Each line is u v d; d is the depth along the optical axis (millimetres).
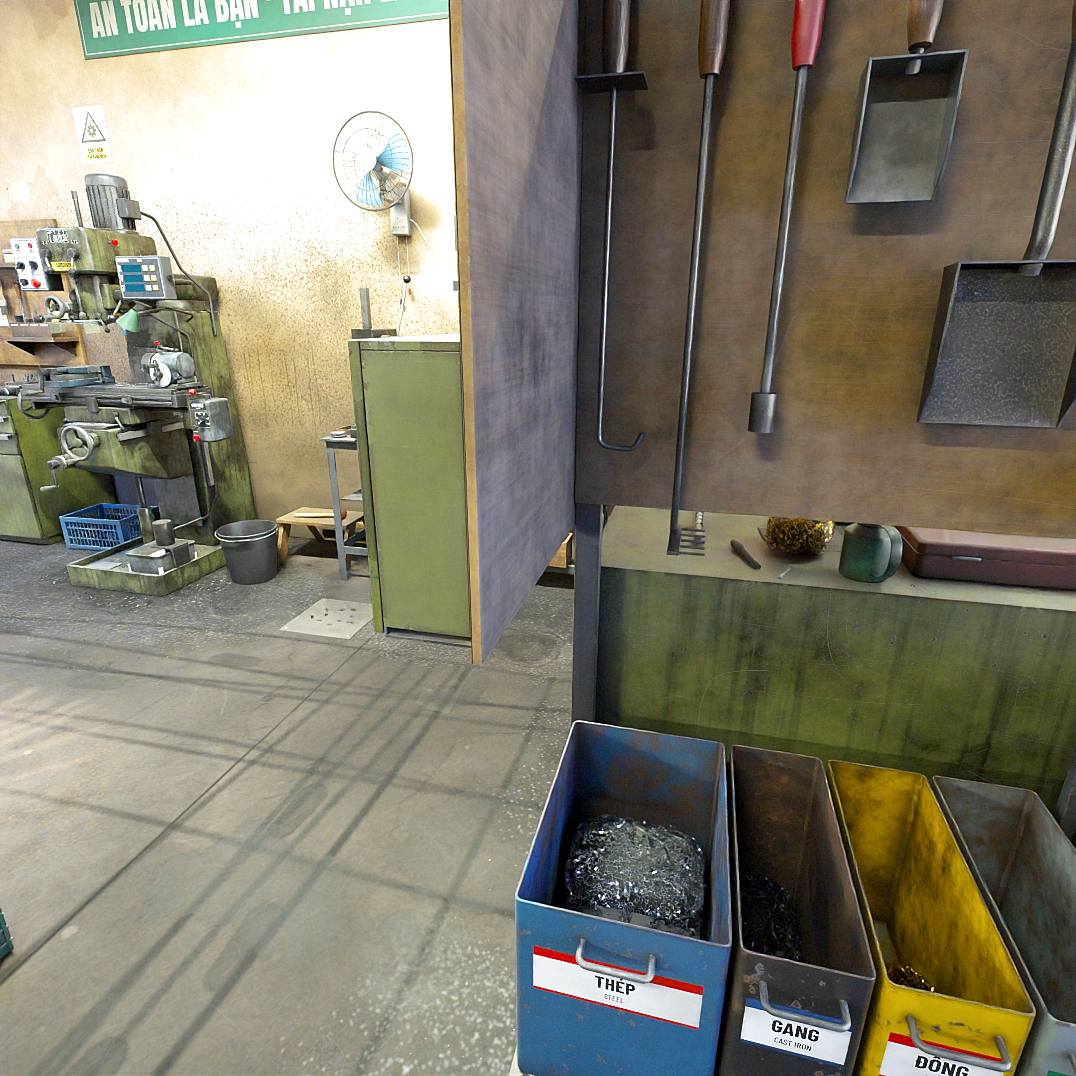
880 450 842
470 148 460
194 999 1262
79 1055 1165
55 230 2710
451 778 1870
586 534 993
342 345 3456
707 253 819
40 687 2323
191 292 3304
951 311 748
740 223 799
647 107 785
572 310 846
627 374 892
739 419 874
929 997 634
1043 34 675
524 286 621
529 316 647
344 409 3575
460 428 521
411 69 2939
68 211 3612
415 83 2953
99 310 2873
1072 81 629
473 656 590
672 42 757
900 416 823
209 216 3411
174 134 3316
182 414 3292
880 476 852
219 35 3097
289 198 3272
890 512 863
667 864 978
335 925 1416
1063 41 673
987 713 966
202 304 3321
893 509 861
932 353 752
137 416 2958
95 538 3650
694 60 758
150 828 1683
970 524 843
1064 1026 607
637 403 901
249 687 2327
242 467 3698
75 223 3625
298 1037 1196
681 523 1267
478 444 530
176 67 3204
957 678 960
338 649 2596
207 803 1771
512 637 2699
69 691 2298
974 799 931
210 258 3487
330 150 3145
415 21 2867
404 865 1572
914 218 753
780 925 950
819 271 794
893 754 1024
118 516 3919
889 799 964
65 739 2037
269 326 3528
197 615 2888
